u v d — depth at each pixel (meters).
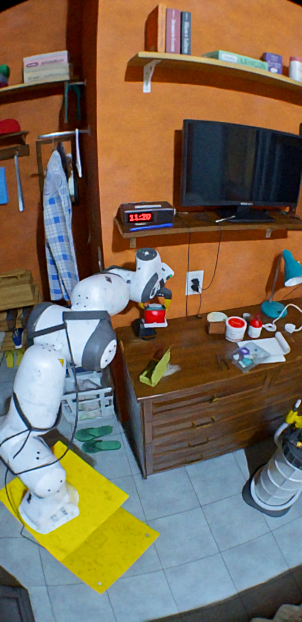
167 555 1.262
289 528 1.335
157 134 0.963
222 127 0.901
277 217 1.194
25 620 0.758
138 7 0.607
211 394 1.235
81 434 1.885
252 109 0.966
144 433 1.280
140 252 0.982
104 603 1.002
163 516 1.461
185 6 0.628
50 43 1.216
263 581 1.082
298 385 1.451
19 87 1.195
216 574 1.153
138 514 1.469
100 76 0.770
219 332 1.352
